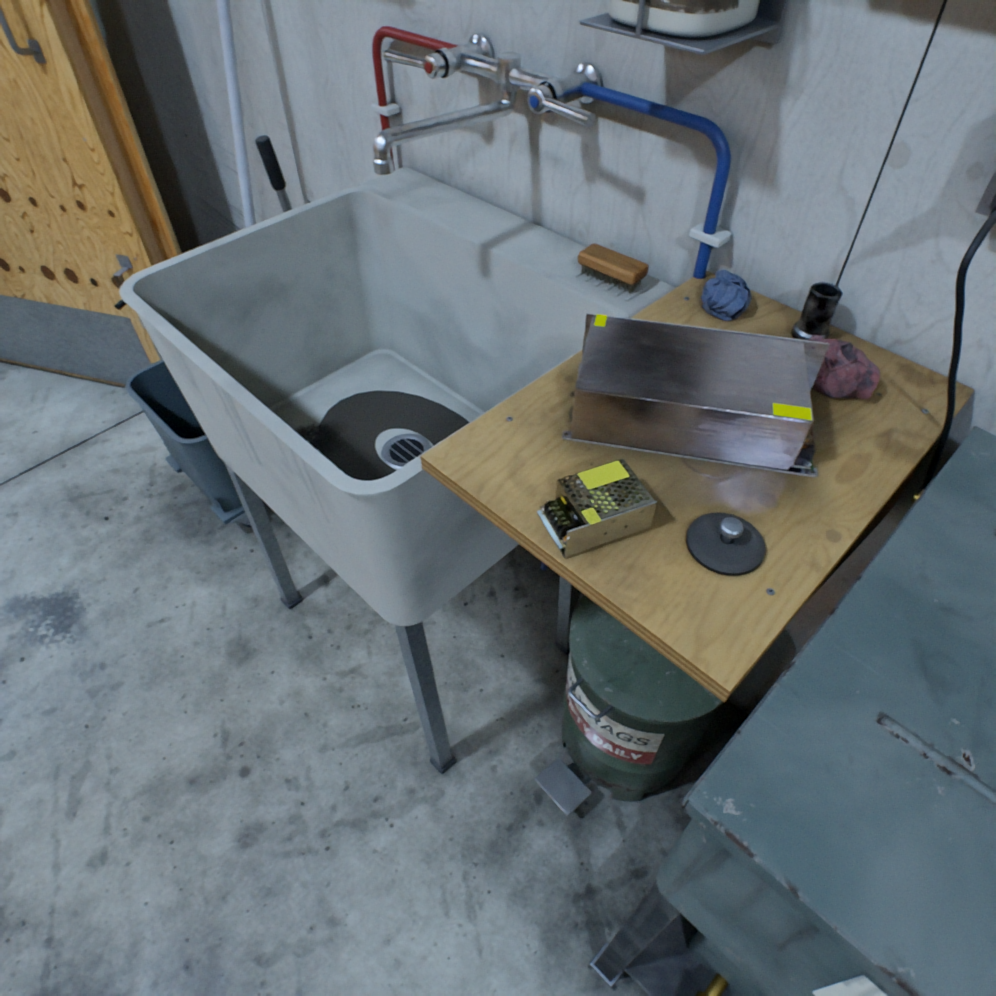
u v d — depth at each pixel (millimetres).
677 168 856
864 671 505
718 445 645
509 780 1339
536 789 1327
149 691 1471
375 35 1069
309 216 1131
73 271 1841
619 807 1302
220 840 1267
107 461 1950
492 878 1221
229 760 1369
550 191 1029
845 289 784
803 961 488
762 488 638
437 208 1114
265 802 1314
